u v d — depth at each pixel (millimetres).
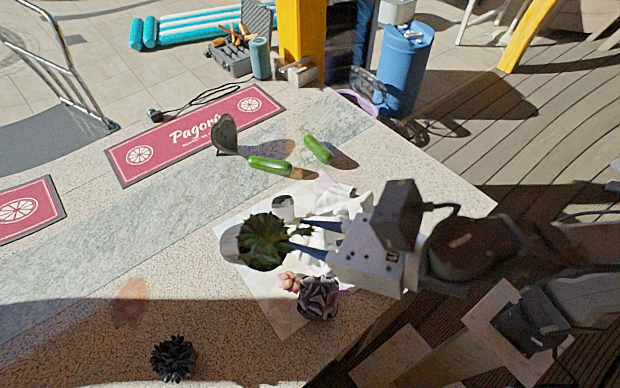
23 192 948
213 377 649
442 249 299
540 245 319
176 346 610
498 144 2413
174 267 802
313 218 837
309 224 466
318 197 934
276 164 951
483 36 3523
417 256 352
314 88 1276
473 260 284
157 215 898
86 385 642
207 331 707
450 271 295
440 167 1008
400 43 2102
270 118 1161
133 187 963
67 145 2007
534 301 584
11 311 738
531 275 319
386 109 2536
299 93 1255
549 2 2578
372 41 2396
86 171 1006
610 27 3461
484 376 1450
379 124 1138
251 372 656
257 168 983
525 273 314
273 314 728
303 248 431
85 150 1066
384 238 321
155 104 2735
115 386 638
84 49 3378
